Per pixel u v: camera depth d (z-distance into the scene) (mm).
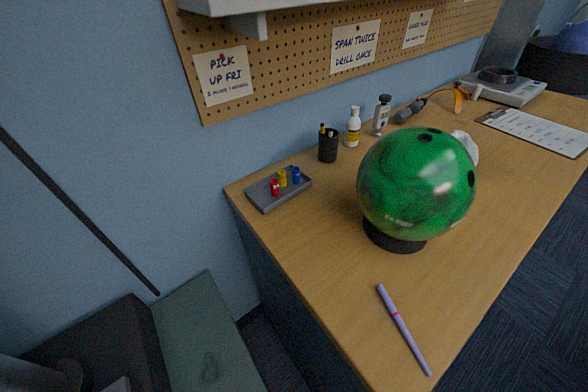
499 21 1184
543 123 869
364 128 888
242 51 509
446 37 962
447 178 358
